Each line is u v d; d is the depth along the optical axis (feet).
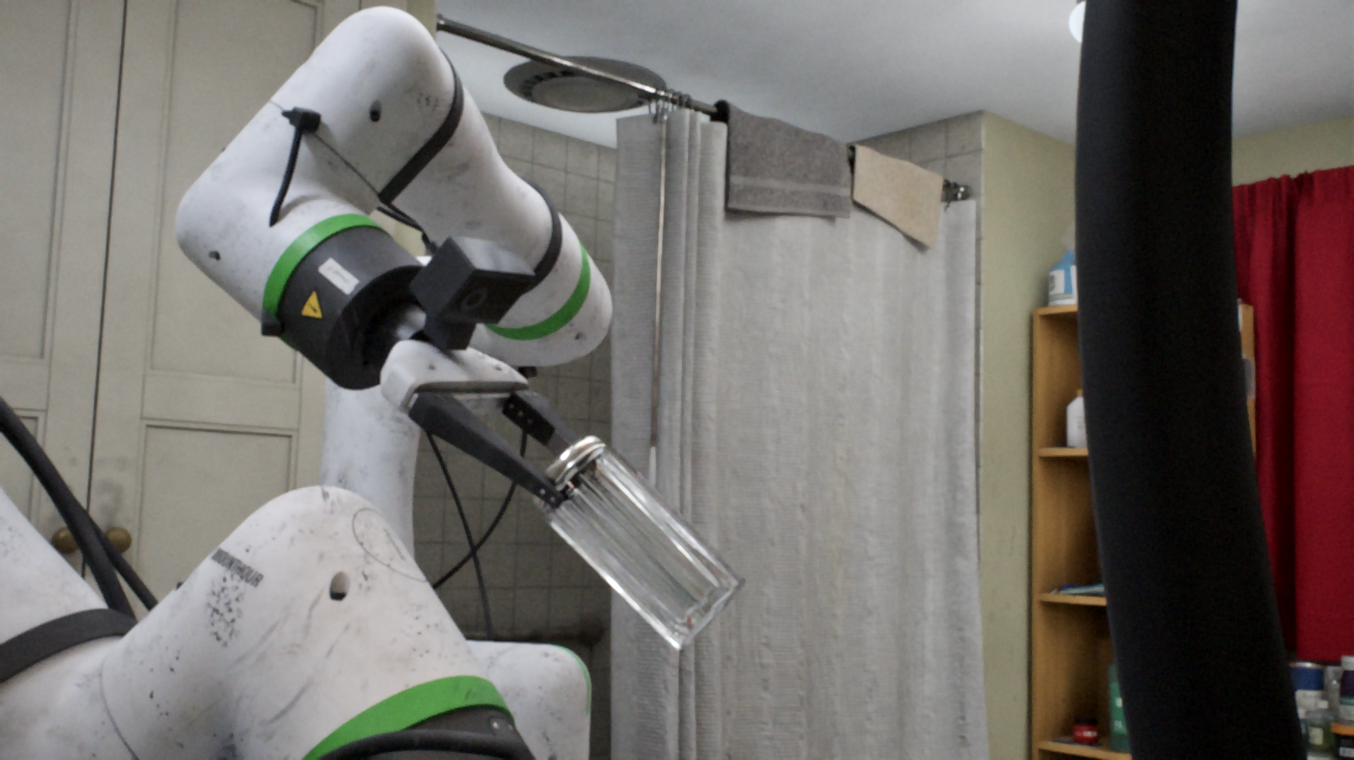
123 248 5.733
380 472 4.334
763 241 8.844
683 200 8.041
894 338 9.650
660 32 8.943
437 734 1.567
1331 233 9.993
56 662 1.878
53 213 5.566
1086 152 0.173
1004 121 10.558
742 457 8.678
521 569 10.822
